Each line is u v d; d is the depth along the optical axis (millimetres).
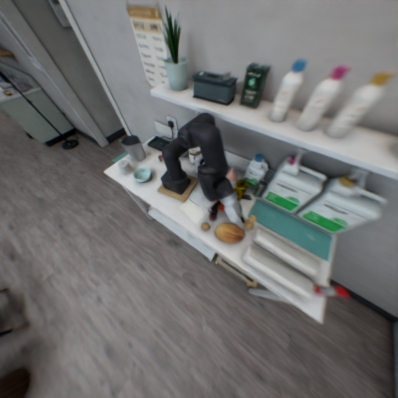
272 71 506
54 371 1052
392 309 1079
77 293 1316
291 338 1140
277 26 428
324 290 521
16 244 1569
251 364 1064
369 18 339
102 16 731
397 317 1114
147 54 737
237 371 1046
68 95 1815
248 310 1239
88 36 881
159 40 652
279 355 1089
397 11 316
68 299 1292
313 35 402
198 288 1331
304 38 415
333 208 585
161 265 1441
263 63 505
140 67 822
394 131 443
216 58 576
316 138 440
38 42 1452
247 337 1145
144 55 751
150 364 1068
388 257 776
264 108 546
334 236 698
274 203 771
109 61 930
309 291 538
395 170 364
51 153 2407
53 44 1544
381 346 1111
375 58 372
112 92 1159
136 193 850
